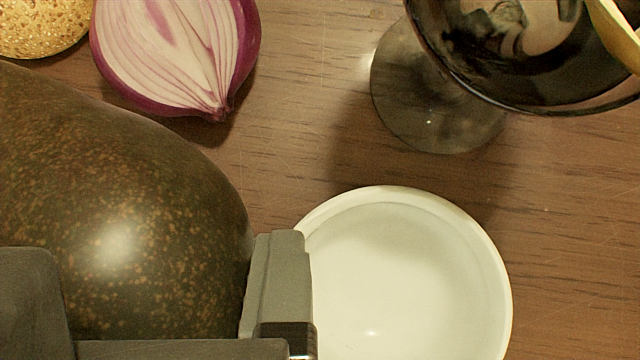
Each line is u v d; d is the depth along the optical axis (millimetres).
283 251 151
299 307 130
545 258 321
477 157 322
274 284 138
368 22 325
